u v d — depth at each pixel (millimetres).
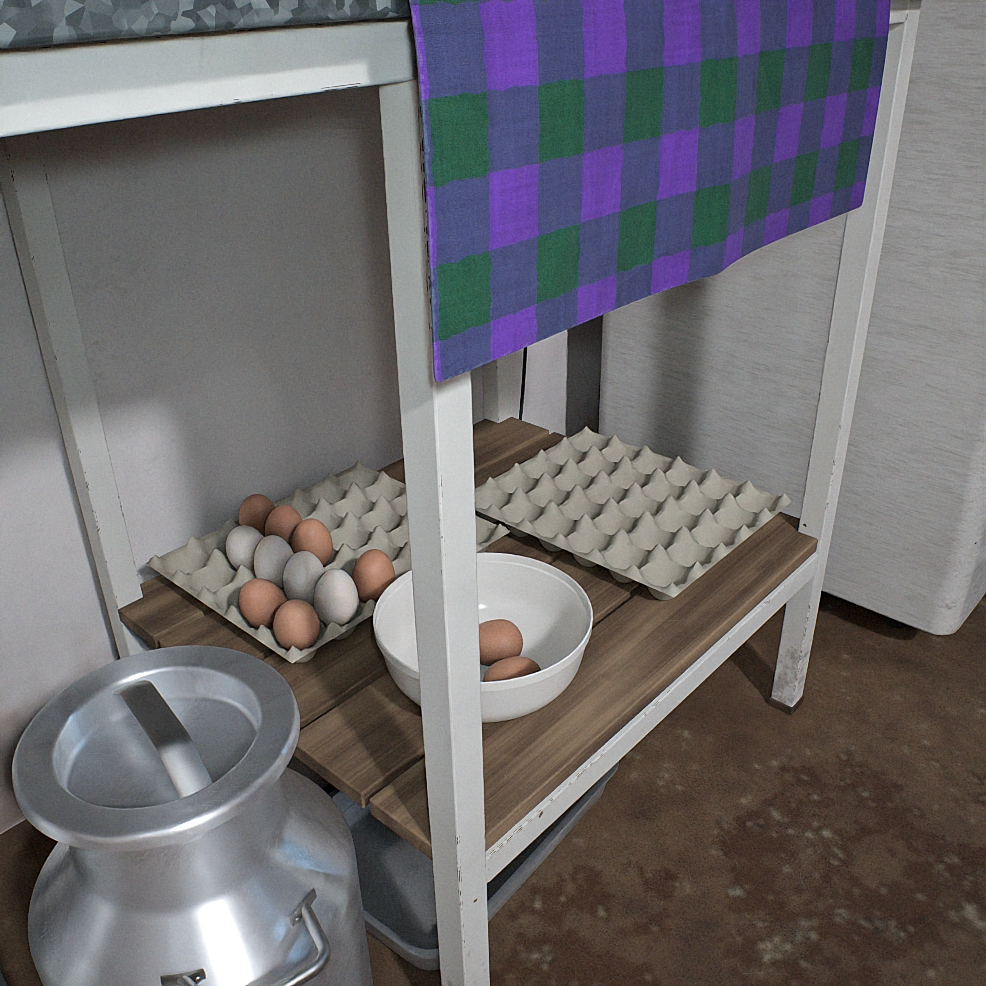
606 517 1085
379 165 1168
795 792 1095
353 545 1072
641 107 499
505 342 478
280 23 349
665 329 1350
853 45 658
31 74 318
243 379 1118
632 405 1442
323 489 1158
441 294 433
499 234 449
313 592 938
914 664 1289
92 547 975
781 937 931
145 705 639
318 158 1098
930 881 982
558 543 1028
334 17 364
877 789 1095
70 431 898
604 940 933
